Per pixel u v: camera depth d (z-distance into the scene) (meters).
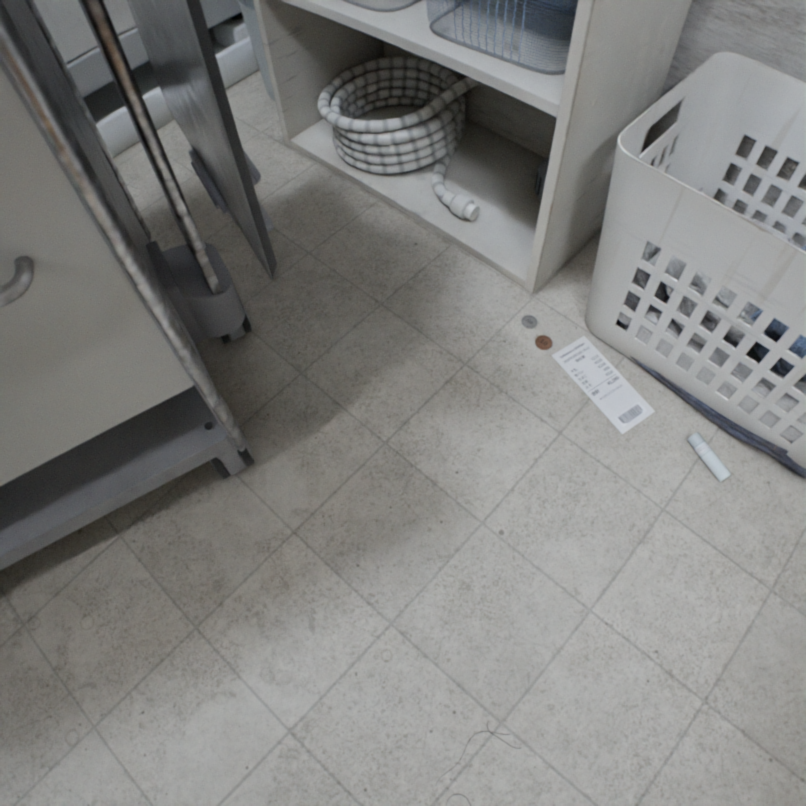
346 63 0.993
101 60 0.956
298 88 0.949
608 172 0.773
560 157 0.630
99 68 0.963
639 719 0.562
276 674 0.597
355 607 0.631
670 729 0.556
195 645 0.613
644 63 0.642
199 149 0.554
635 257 0.634
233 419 0.594
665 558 0.645
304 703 0.582
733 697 0.567
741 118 0.685
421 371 0.778
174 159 1.023
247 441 0.735
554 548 0.657
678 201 0.537
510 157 0.965
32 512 0.570
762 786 0.524
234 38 1.142
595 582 0.635
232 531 0.677
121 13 0.932
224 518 0.685
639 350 0.747
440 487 0.698
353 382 0.773
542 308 0.824
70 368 0.422
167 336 0.445
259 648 0.611
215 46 1.194
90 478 0.588
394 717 0.574
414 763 0.551
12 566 0.658
